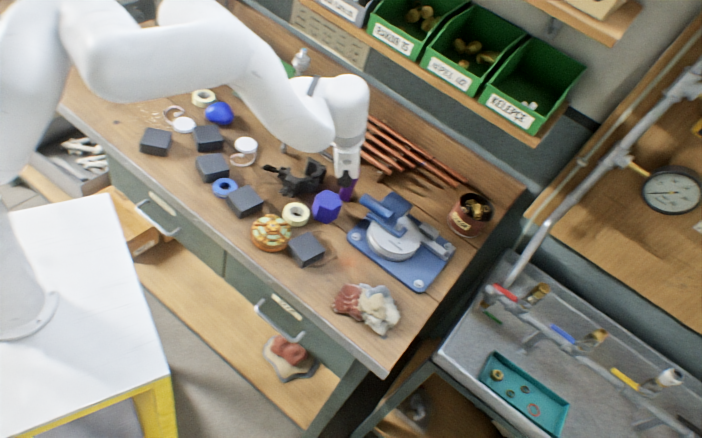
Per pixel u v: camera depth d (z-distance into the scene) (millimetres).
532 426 1001
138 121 1143
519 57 993
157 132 1095
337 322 936
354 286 968
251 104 726
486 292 1135
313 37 1354
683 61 842
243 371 1539
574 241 1174
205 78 569
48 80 539
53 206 945
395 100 1300
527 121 899
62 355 778
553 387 1118
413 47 957
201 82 571
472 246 1152
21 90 520
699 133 851
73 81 1175
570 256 1252
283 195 1076
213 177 1071
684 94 829
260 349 1598
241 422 1617
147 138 1076
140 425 1349
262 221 1005
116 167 1185
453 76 939
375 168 1242
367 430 1514
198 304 1644
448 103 1217
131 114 1152
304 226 1065
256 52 667
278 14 1389
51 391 742
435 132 1258
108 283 873
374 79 1313
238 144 1162
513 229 1313
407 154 1251
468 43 1078
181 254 1749
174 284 1669
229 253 1071
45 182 1801
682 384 1209
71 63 575
